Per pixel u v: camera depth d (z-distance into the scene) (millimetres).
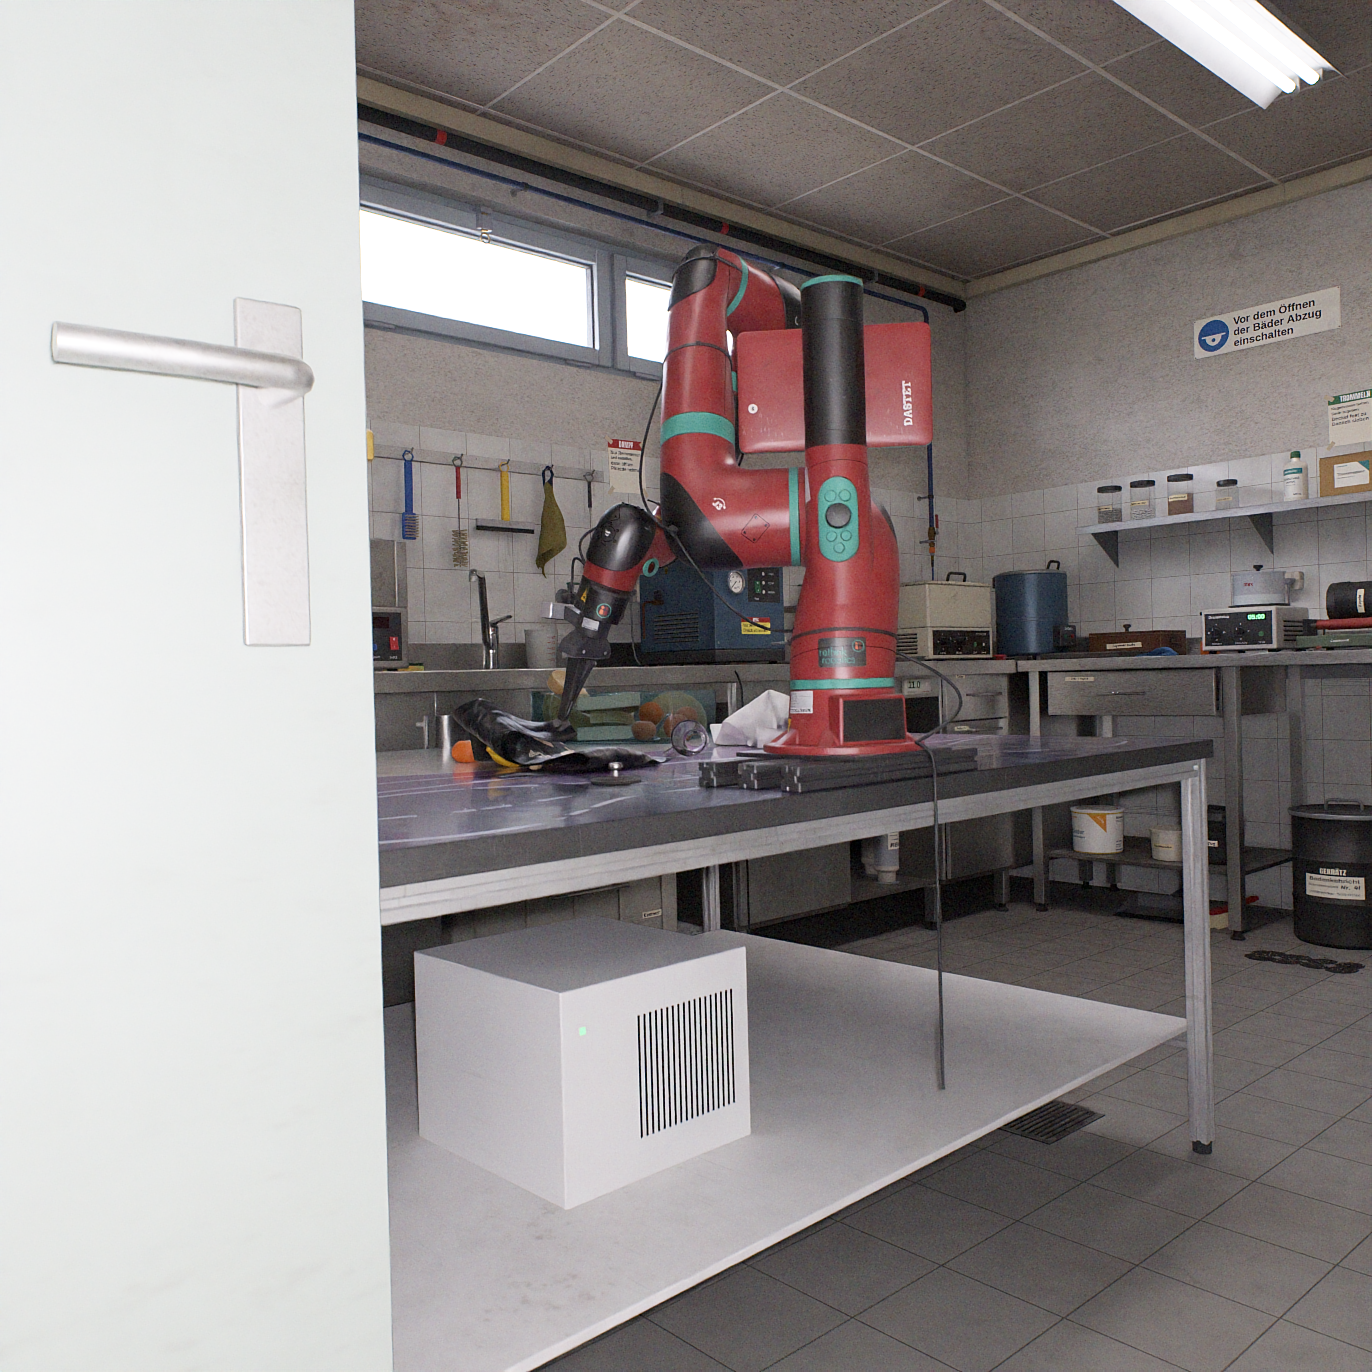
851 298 1509
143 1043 659
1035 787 1713
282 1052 708
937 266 4829
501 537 3508
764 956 2712
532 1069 1485
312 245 725
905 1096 1796
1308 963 3397
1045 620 4455
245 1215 693
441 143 3334
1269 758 4188
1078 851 4194
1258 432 4188
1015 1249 1779
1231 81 3135
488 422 3483
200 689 680
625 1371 1493
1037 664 4168
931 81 3310
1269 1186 1969
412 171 3326
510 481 3532
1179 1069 2548
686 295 1706
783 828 1338
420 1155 1622
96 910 645
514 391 3546
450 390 3399
